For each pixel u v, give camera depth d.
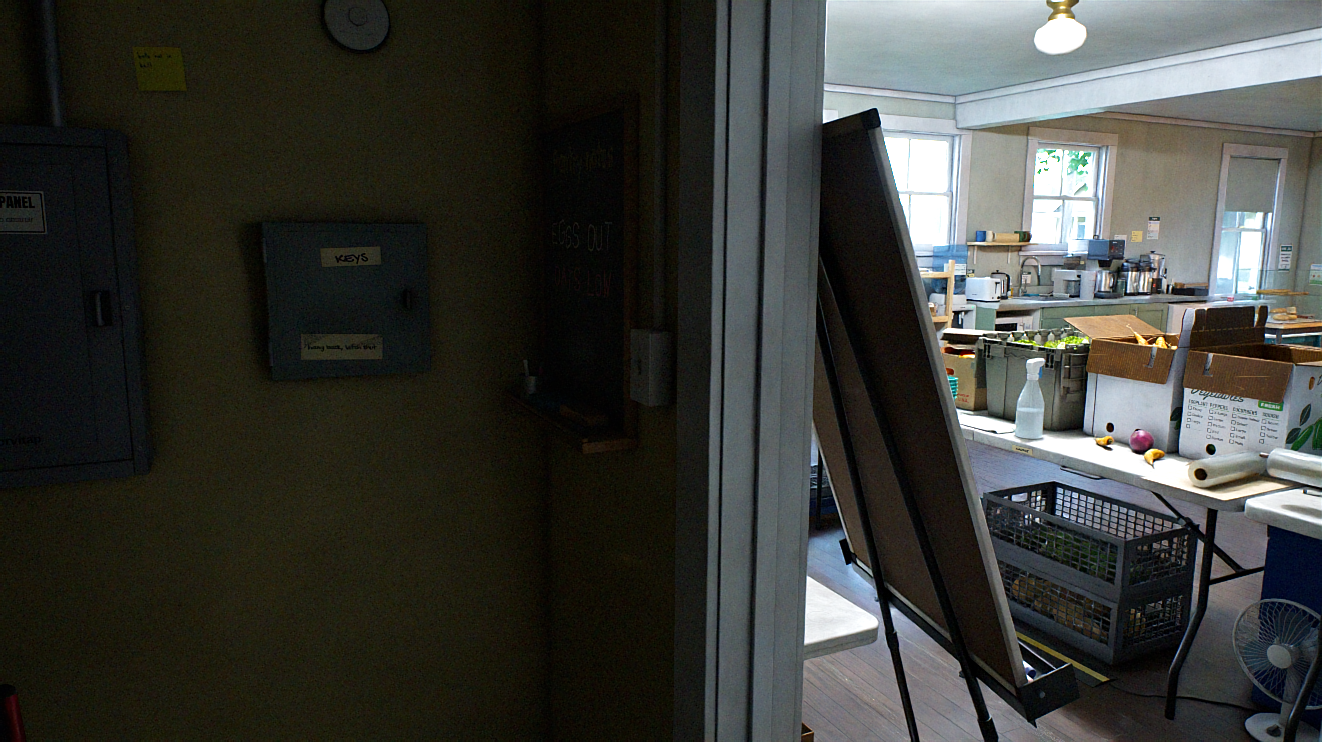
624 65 1.460
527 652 2.024
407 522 1.856
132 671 1.664
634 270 1.452
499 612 1.979
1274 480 2.474
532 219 1.882
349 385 1.764
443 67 1.757
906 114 6.754
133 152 1.546
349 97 1.688
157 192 1.571
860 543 1.793
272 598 1.757
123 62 1.521
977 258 7.292
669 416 1.384
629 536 1.564
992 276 7.173
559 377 1.827
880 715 2.587
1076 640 3.015
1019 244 7.204
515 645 2.008
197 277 1.618
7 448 1.436
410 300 1.696
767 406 1.242
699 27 1.180
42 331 1.435
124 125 1.534
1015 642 1.276
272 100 1.631
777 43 1.166
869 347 1.379
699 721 1.308
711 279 1.193
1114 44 5.029
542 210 1.843
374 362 1.706
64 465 1.480
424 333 1.741
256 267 1.659
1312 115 7.874
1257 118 8.097
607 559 1.670
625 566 1.589
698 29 1.183
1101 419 2.976
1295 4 4.142
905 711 1.834
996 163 7.234
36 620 1.583
